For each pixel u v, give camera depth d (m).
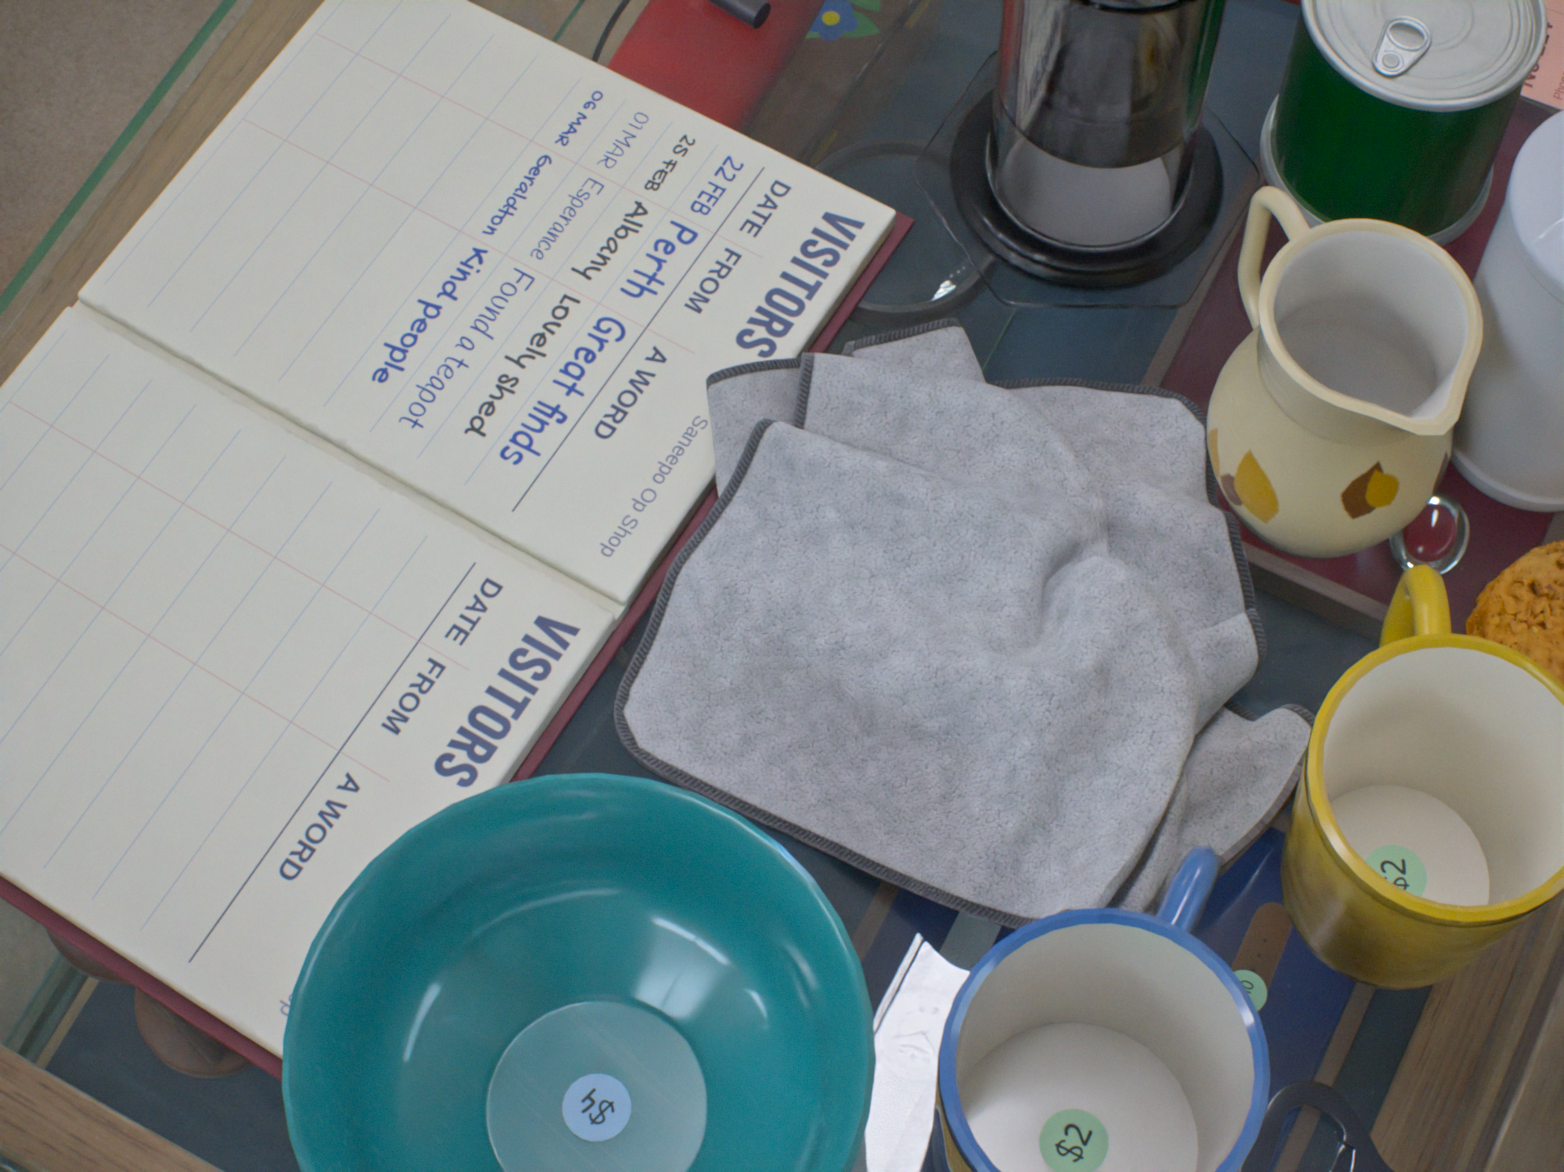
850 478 0.726
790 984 0.666
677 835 0.662
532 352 0.772
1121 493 0.746
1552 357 0.669
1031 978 0.641
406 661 0.728
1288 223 0.700
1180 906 0.626
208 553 0.744
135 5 1.993
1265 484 0.712
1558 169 0.642
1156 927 0.610
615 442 0.759
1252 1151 0.672
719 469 0.748
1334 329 0.743
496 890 0.677
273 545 0.745
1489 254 0.680
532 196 0.797
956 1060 0.622
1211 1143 0.648
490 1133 0.673
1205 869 0.633
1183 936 0.609
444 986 0.676
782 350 0.772
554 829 0.666
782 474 0.735
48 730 0.720
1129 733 0.686
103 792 0.711
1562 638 0.720
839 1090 0.635
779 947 0.665
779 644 0.718
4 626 0.734
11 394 0.767
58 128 1.942
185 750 0.717
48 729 0.720
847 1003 0.633
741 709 0.727
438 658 0.729
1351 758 0.692
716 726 0.728
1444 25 0.741
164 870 0.701
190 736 0.719
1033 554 0.714
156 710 0.722
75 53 1.973
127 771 0.714
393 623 0.734
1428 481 0.712
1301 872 0.664
